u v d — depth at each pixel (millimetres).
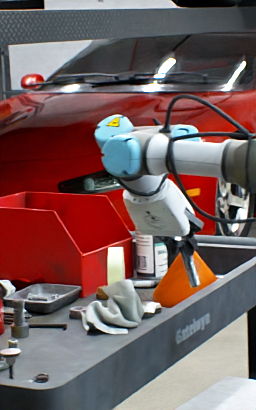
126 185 1816
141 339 1671
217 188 6088
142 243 2285
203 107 6163
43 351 1822
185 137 1600
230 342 4520
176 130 1727
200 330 1884
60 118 6110
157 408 3783
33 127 6026
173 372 4164
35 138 5863
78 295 2149
